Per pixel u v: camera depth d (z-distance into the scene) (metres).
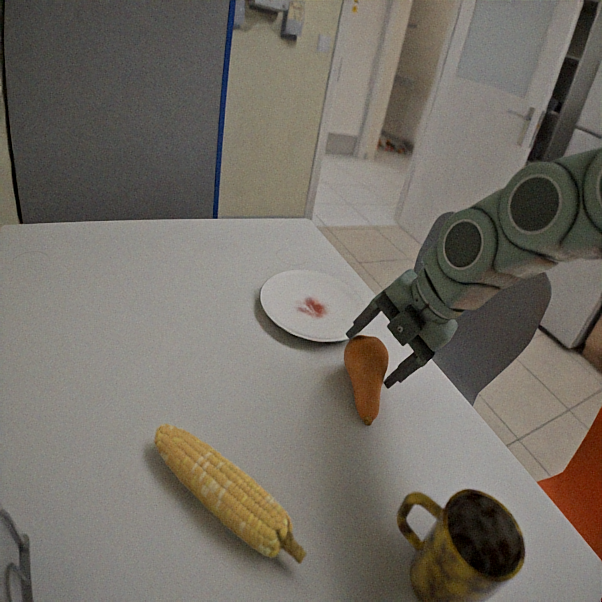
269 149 2.363
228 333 0.588
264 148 2.344
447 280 0.418
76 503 0.340
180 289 0.649
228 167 2.299
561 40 1.855
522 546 0.306
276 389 0.520
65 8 0.688
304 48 2.145
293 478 0.421
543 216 0.326
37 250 0.642
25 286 0.562
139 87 0.835
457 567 0.291
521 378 1.891
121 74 0.804
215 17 0.834
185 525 0.353
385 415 0.526
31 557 0.288
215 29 0.848
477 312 0.985
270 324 0.628
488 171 2.369
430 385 0.595
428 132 2.826
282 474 0.422
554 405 1.772
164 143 0.925
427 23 5.385
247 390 0.508
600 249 0.308
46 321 0.517
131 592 0.294
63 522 0.323
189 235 0.804
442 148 2.710
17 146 0.769
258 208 2.534
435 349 0.464
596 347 2.058
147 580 0.306
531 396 1.792
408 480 0.450
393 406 0.542
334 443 0.471
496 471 0.486
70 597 0.275
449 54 2.578
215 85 0.912
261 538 0.329
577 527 0.726
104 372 0.475
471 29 2.404
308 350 0.598
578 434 1.639
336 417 0.504
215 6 0.822
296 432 0.472
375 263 2.556
